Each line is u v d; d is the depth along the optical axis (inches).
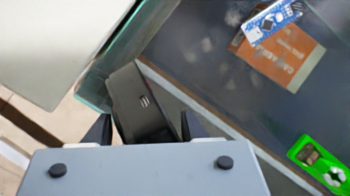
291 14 9.93
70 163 4.94
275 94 27.89
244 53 24.25
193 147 5.21
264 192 4.45
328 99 29.15
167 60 25.06
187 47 25.07
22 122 47.50
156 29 10.01
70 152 5.14
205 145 5.25
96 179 4.67
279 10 9.82
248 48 24.20
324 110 29.42
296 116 29.00
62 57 9.38
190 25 24.61
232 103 27.31
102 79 10.14
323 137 30.30
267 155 28.37
